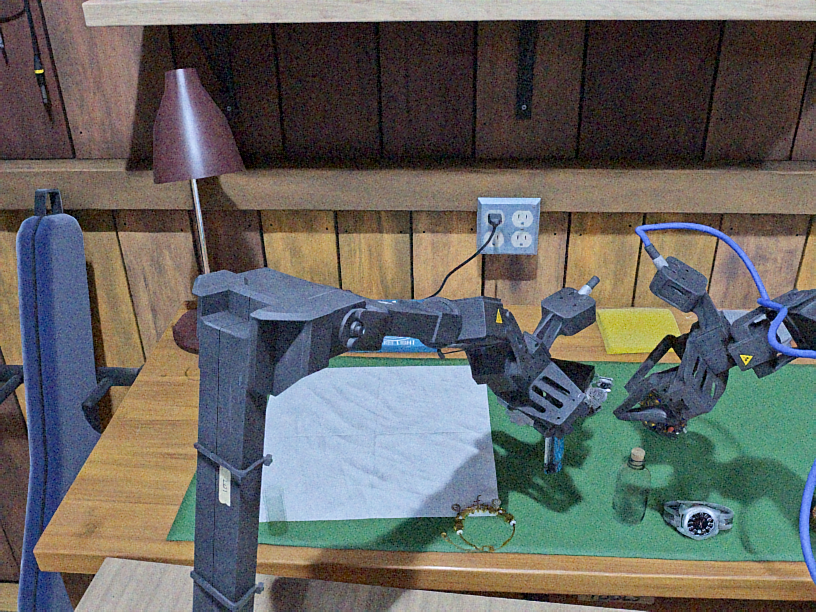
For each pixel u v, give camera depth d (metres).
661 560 0.909
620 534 0.943
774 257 1.387
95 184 1.355
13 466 1.769
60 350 1.292
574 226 1.384
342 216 1.405
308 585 0.845
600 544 0.931
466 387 1.202
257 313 0.470
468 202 1.326
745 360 0.765
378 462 1.062
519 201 1.311
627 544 0.929
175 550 0.940
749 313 0.782
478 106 1.290
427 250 1.426
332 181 1.323
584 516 0.970
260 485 0.527
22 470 1.773
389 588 0.839
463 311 0.707
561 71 1.253
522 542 0.937
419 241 1.418
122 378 1.435
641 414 0.837
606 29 1.217
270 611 0.817
